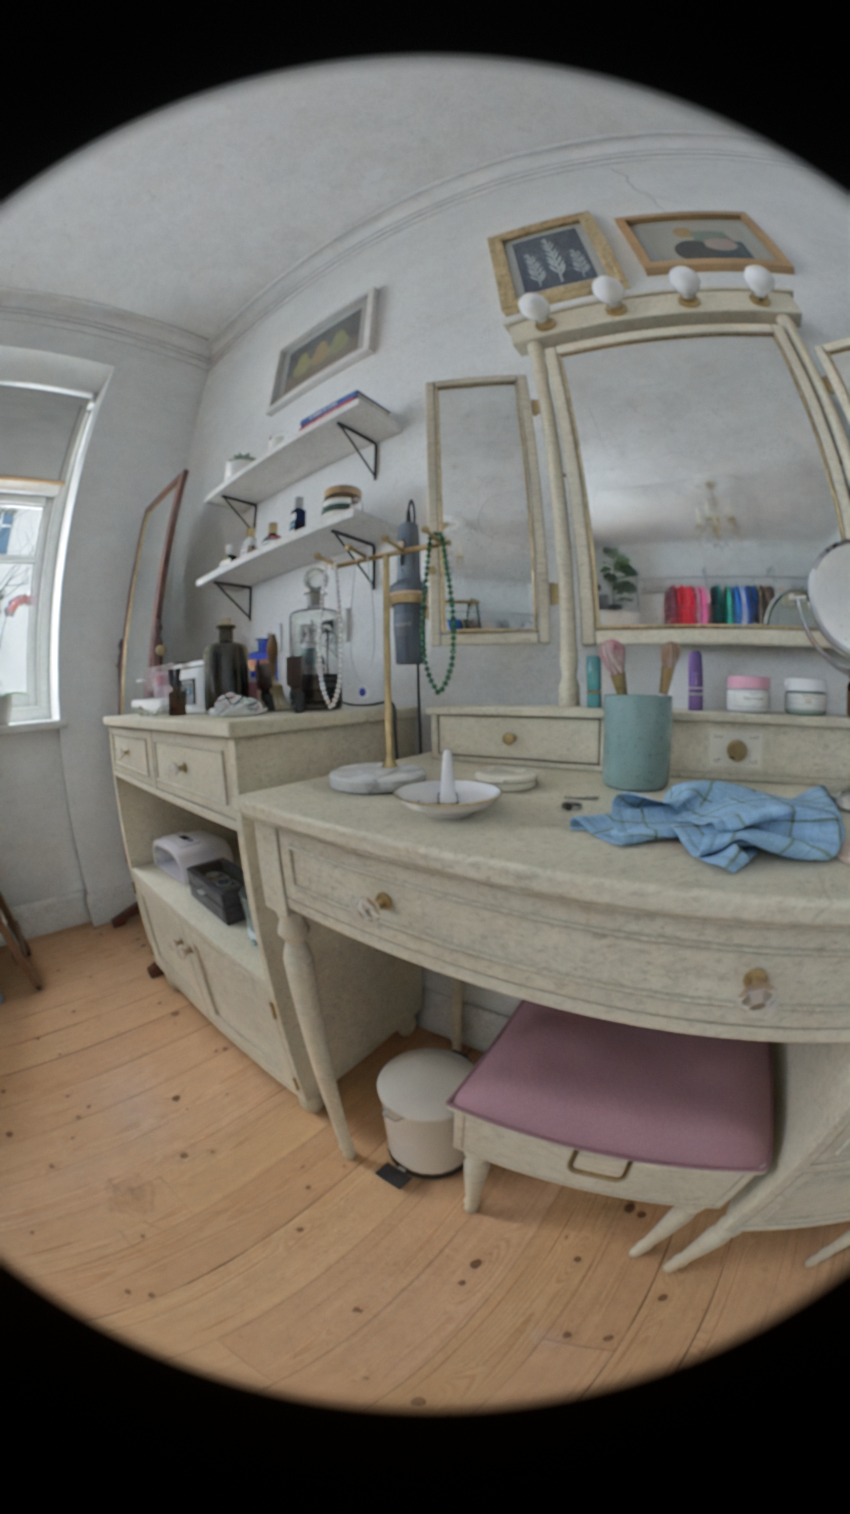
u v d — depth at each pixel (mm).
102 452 1113
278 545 855
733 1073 284
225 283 916
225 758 543
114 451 1157
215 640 1317
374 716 736
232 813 548
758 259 263
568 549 592
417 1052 603
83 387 1036
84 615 1212
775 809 229
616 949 242
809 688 384
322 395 962
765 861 216
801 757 391
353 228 745
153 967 1027
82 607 1200
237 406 1224
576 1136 281
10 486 967
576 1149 271
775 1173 151
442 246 671
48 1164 253
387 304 803
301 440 819
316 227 715
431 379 767
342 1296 201
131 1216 241
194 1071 690
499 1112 329
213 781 571
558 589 610
